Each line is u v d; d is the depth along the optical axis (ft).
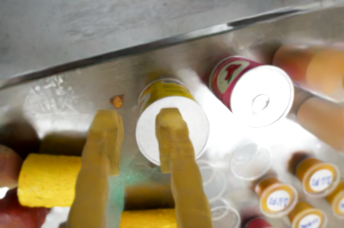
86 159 0.447
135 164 1.534
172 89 1.139
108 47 0.733
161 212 1.537
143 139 1.070
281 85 1.065
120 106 1.395
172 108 0.541
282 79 1.054
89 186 0.398
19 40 0.702
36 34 0.702
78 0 0.684
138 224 1.453
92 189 0.394
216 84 1.280
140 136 1.064
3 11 0.673
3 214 1.343
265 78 1.046
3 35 0.693
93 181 0.405
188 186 0.406
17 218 1.355
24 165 1.251
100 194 0.390
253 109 1.090
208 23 0.737
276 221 1.802
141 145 1.078
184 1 0.711
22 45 0.707
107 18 0.706
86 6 0.691
